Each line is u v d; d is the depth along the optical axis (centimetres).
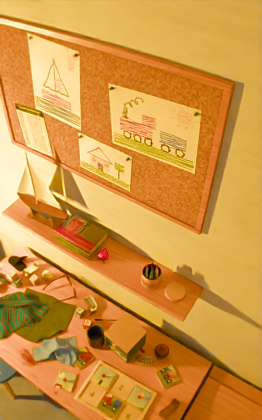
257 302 125.9
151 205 124.1
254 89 80.1
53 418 193.8
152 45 87.5
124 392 156.1
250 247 111.5
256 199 99.0
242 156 93.1
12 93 128.8
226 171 99.0
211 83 83.4
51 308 183.2
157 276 135.1
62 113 120.2
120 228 145.4
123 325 164.2
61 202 158.8
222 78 82.8
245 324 138.3
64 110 118.7
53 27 100.9
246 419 152.1
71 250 148.5
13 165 162.9
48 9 97.7
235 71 80.0
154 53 88.6
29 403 198.7
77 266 190.3
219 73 82.5
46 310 182.0
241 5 70.1
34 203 153.1
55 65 108.2
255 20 70.5
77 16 94.0
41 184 144.2
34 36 105.4
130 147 112.4
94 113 112.0
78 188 144.6
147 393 155.3
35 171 139.3
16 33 108.8
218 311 143.0
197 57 83.0
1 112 142.3
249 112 84.3
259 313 129.1
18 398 200.3
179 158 104.0
